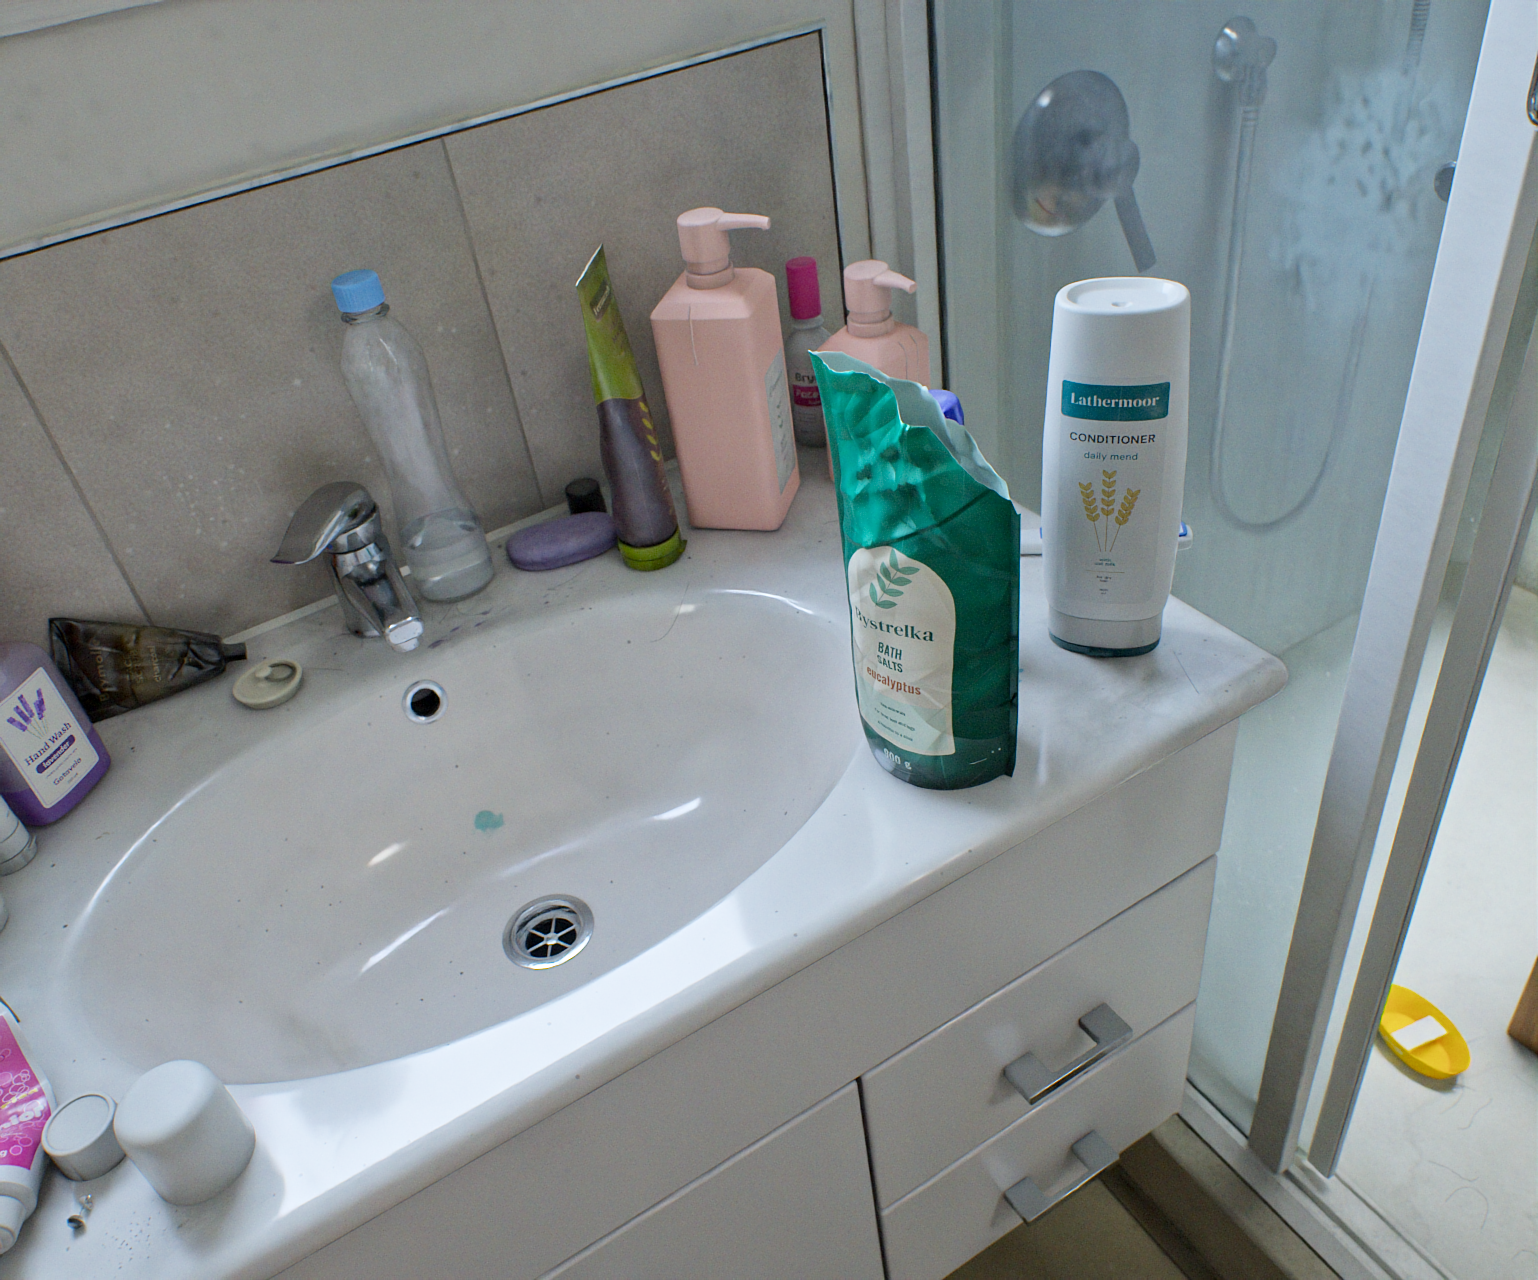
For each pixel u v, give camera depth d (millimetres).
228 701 847
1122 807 740
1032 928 755
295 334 823
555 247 886
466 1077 583
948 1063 783
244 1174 558
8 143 702
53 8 673
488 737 878
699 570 897
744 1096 682
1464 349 652
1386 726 807
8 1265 538
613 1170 653
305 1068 715
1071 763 693
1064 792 680
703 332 833
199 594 876
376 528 850
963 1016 766
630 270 924
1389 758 828
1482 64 585
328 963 794
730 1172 713
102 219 737
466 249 854
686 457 901
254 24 735
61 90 702
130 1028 666
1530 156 584
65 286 742
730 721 878
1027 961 771
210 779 785
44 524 801
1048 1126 907
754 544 915
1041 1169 939
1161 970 877
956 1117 825
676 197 914
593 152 866
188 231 761
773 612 859
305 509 828
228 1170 551
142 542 838
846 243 1021
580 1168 637
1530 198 598
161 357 788
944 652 625
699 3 863
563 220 879
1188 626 774
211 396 815
